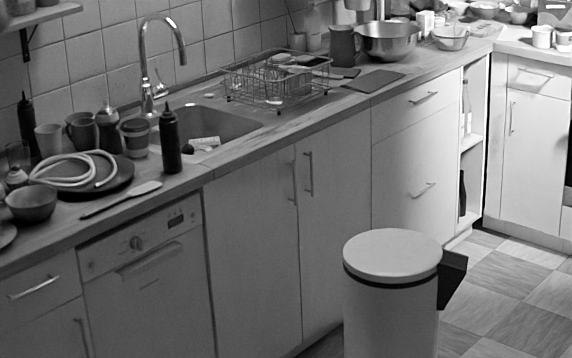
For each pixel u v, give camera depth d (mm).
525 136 3662
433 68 3288
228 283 2731
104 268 2337
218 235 2642
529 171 3705
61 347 2280
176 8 3080
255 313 2870
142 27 2814
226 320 2768
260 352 2943
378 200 3253
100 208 2294
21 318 2158
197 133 3067
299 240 2950
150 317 2519
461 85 3511
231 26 3307
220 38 3280
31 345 2201
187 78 3206
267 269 2860
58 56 2757
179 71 3168
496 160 3806
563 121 3511
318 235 3024
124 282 2410
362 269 2595
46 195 2311
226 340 2792
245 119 2894
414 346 2667
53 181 2411
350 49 3290
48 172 2486
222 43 3295
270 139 2707
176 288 2572
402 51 3312
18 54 2641
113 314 2407
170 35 3092
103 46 2883
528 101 3594
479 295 3521
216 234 2634
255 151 2643
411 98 3253
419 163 3409
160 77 3107
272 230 2829
